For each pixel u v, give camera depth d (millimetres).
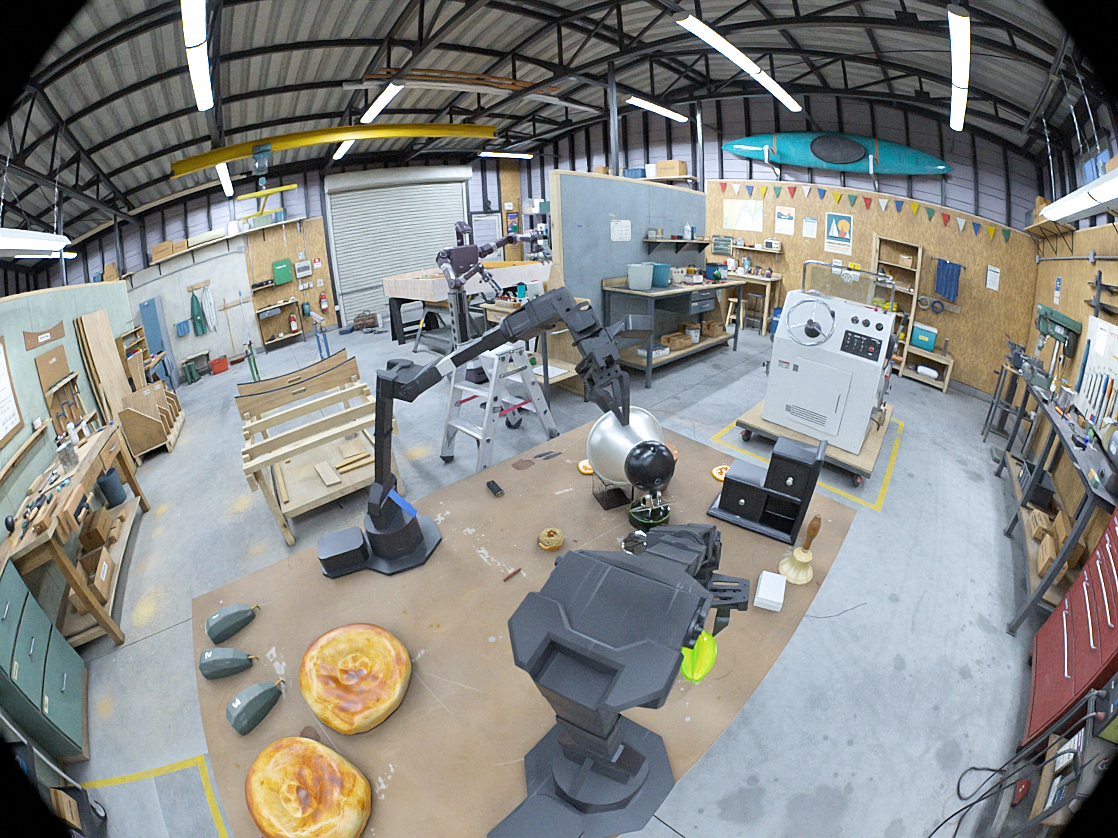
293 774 348
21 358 798
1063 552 684
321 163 5714
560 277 3333
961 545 1547
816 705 1056
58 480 974
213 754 333
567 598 222
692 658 504
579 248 3381
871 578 1538
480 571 810
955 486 2032
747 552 815
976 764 497
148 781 448
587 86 4788
